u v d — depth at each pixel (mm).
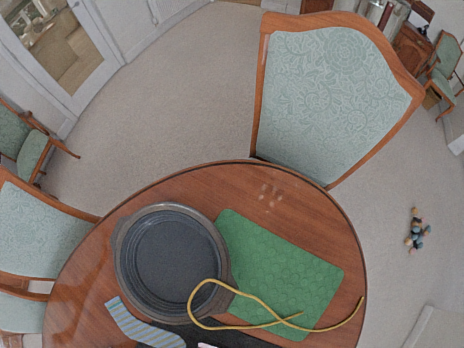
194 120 1419
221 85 1519
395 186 1073
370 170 1145
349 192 1116
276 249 386
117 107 1583
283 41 345
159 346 313
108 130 1498
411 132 1201
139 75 1707
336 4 858
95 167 1383
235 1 2202
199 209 436
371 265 920
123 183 1304
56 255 492
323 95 385
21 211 354
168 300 360
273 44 364
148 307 320
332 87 357
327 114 416
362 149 427
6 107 747
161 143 1381
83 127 1568
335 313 311
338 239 376
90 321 342
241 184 446
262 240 396
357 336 269
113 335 328
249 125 1357
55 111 1313
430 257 794
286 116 493
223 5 2163
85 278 392
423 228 906
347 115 384
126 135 1449
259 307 344
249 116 1383
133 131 1454
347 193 1116
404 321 650
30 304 348
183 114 1451
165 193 457
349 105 363
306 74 371
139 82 1664
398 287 800
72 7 806
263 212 419
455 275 577
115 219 446
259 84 479
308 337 299
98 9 1060
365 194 1094
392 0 452
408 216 975
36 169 997
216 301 316
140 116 1500
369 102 325
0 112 695
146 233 423
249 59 1613
